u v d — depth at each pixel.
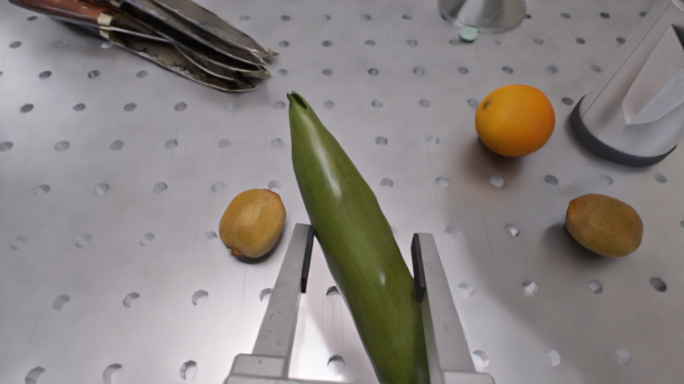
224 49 0.400
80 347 0.278
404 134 0.391
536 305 0.300
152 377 0.269
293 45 0.463
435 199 0.350
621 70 0.335
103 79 0.426
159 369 0.271
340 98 0.417
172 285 0.304
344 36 0.474
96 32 0.454
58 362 0.273
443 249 0.324
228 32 0.417
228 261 0.315
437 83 0.432
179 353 0.277
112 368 0.278
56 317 0.289
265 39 0.468
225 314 0.292
